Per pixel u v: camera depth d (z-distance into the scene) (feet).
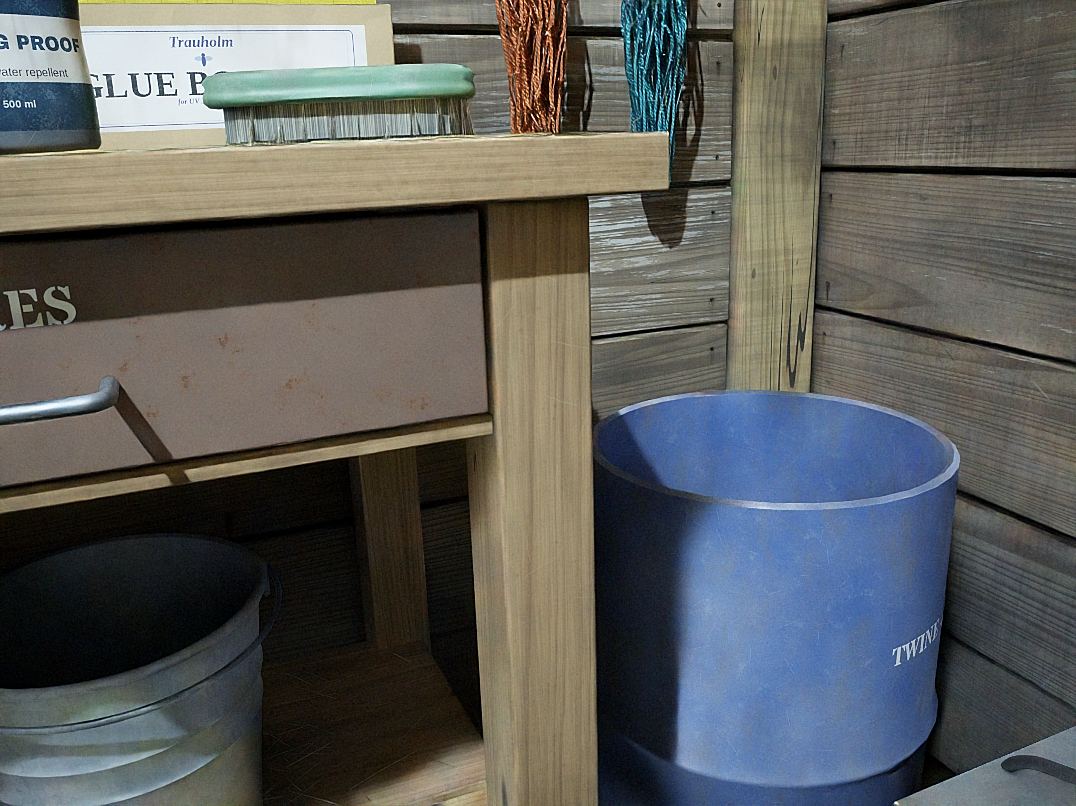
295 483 3.606
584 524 2.029
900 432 3.571
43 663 2.693
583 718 2.167
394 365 1.761
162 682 2.141
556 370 1.904
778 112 3.993
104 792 2.158
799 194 4.145
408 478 3.507
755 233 4.102
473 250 1.767
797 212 4.166
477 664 4.162
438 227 1.727
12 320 1.478
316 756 3.007
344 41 2.777
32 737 2.067
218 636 2.224
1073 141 3.019
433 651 4.051
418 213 1.710
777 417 3.963
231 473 1.702
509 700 2.078
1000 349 3.451
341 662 3.562
